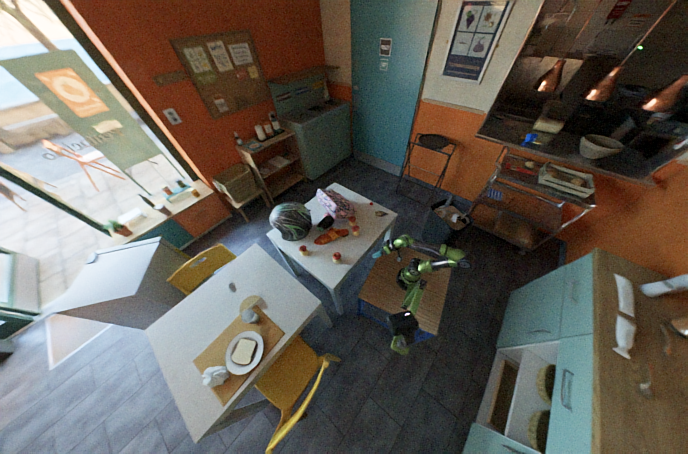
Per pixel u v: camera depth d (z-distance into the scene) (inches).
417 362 57.70
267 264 48.27
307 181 117.55
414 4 61.30
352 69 90.18
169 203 81.23
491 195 76.61
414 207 100.31
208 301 42.52
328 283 44.60
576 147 63.22
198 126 70.44
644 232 49.61
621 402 24.78
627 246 52.20
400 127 94.72
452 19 59.39
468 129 77.70
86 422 49.73
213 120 73.33
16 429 48.61
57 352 60.99
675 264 39.12
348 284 74.92
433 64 70.71
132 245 48.39
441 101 77.15
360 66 86.84
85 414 50.83
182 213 78.97
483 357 57.56
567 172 61.51
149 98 56.67
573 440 25.26
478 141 78.17
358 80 92.05
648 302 33.07
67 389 54.55
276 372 43.32
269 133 86.83
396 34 70.08
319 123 94.74
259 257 49.67
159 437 47.92
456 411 49.91
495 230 79.67
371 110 98.62
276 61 80.13
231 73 69.69
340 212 51.52
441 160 94.29
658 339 29.26
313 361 44.50
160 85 56.71
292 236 49.03
